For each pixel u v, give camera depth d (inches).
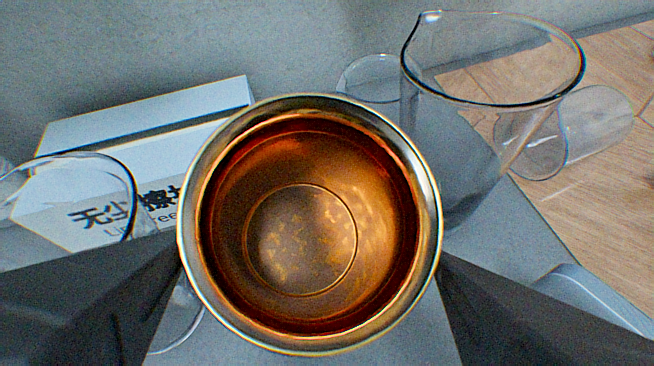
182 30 12.57
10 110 13.29
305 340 3.26
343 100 3.86
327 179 6.05
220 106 12.56
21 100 13.09
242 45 13.65
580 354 2.07
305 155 5.02
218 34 13.04
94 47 12.24
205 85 13.50
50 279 2.23
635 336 2.41
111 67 12.98
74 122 12.93
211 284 3.29
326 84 16.34
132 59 12.94
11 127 13.87
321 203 6.62
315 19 13.58
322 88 16.47
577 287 6.73
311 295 6.08
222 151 3.68
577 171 12.28
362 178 4.96
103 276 2.36
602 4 16.85
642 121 13.37
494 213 11.65
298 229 6.43
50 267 2.40
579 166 12.40
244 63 14.31
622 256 10.24
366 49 15.34
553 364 2.08
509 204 11.80
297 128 4.15
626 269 10.00
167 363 9.82
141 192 10.90
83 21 11.49
